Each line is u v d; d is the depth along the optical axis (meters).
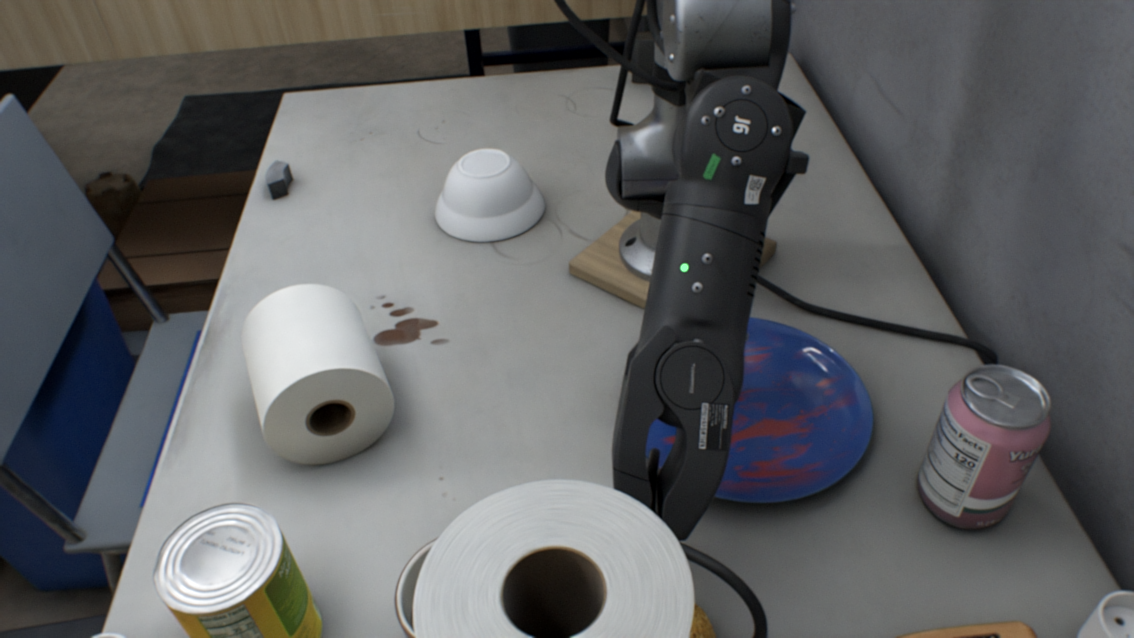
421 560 0.513
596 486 0.376
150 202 1.764
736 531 0.623
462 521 0.365
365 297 0.835
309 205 0.957
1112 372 0.589
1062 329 0.643
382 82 2.748
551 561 0.361
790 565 0.600
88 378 1.269
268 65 2.913
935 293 0.803
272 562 0.504
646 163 0.740
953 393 0.572
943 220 0.818
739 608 0.578
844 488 0.646
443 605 0.337
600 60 2.374
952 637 0.539
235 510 0.533
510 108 1.099
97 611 1.418
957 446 0.566
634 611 0.332
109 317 1.342
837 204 0.914
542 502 0.371
